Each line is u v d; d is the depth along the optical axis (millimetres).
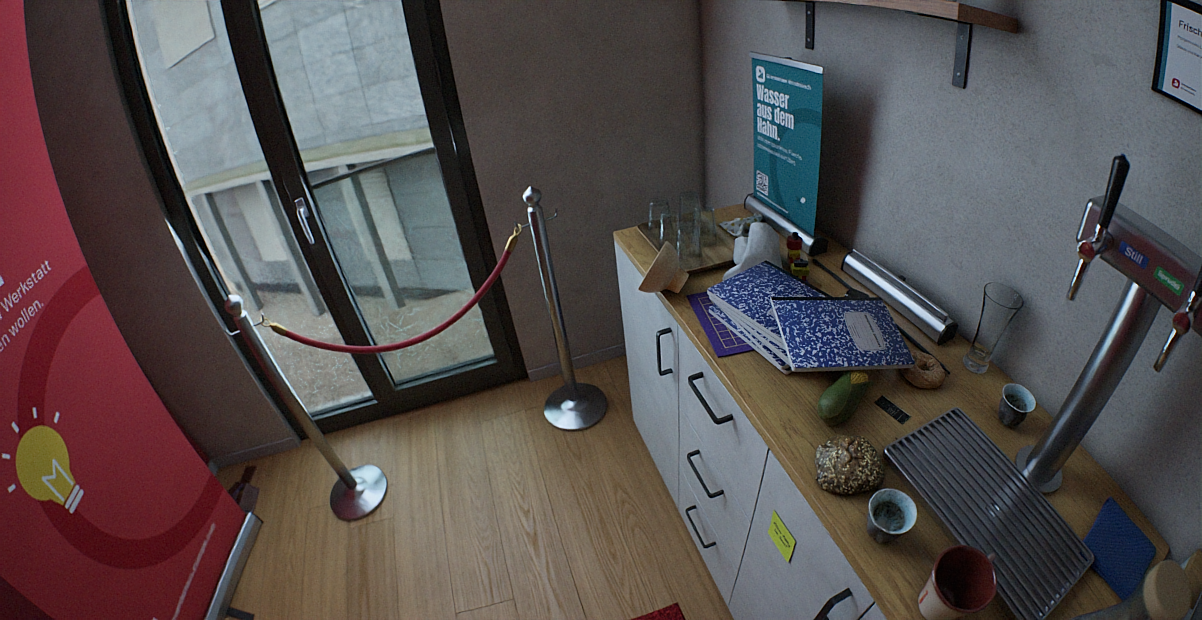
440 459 1910
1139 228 347
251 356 1709
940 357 850
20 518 502
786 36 1144
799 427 769
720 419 889
